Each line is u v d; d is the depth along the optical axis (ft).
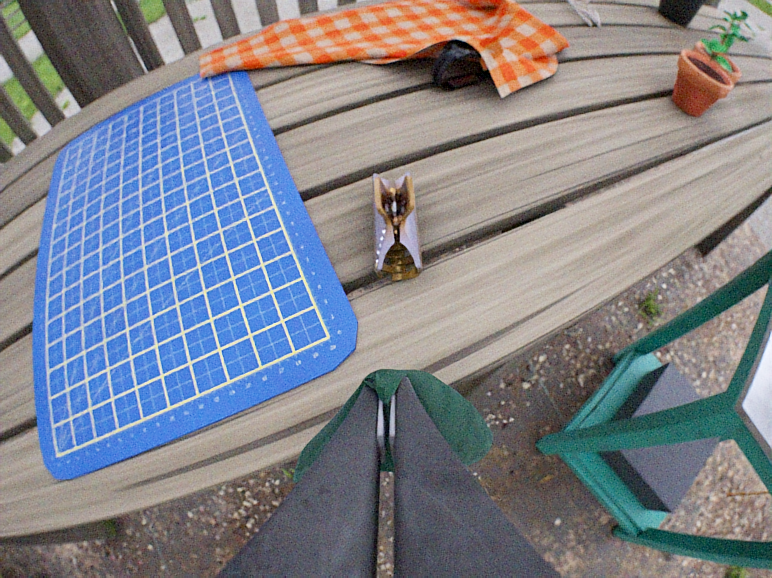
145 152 1.106
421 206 0.955
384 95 1.205
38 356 0.758
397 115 1.133
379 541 2.560
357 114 1.140
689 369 3.087
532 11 1.590
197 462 0.669
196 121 1.163
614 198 0.968
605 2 1.806
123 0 1.319
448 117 1.125
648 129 1.131
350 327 0.797
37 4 0.980
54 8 0.949
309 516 0.182
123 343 0.782
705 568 2.097
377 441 0.249
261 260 0.880
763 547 0.919
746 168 1.070
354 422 0.260
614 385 2.599
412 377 0.345
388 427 0.276
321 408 0.727
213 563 2.415
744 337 3.192
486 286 0.846
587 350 3.250
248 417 0.717
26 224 1.009
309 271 0.863
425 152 1.079
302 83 1.245
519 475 2.771
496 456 2.858
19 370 0.744
